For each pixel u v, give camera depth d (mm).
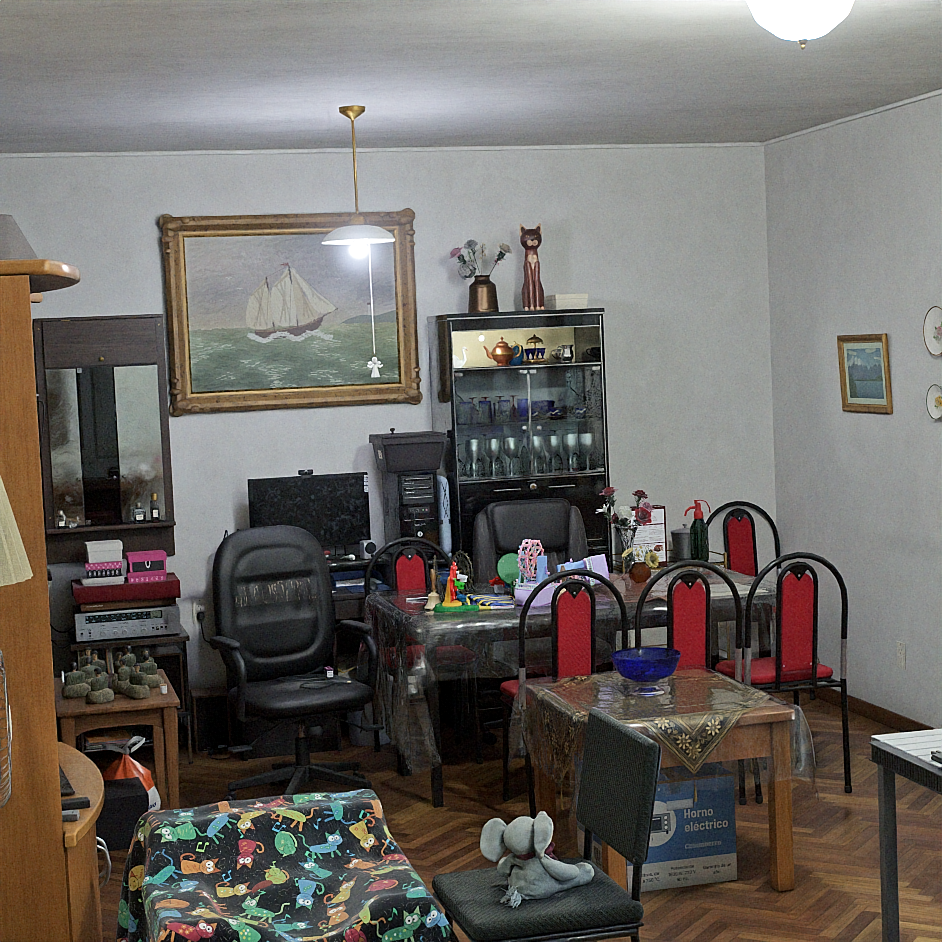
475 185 8652
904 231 7685
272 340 8423
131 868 4663
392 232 8531
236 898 4419
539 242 8486
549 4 5108
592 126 8045
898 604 7942
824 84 7013
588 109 7451
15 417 4348
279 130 7690
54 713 4412
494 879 4422
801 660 6900
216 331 8352
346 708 7036
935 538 7587
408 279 8526
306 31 5364
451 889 4359
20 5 4789
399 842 6537
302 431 8502
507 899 4221
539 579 7160
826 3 4729
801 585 6846
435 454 8237
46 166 8130
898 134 7685
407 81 6452
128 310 8261
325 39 5515
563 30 5543
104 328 8133
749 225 9030
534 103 7191
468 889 4350
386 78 6359
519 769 7580
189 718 7953
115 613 7857
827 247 8407
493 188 8676
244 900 4410
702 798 5857
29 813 4410
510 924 4106
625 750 4298
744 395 9075
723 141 8904
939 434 7502
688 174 8930
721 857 5887
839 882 5829
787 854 5750
